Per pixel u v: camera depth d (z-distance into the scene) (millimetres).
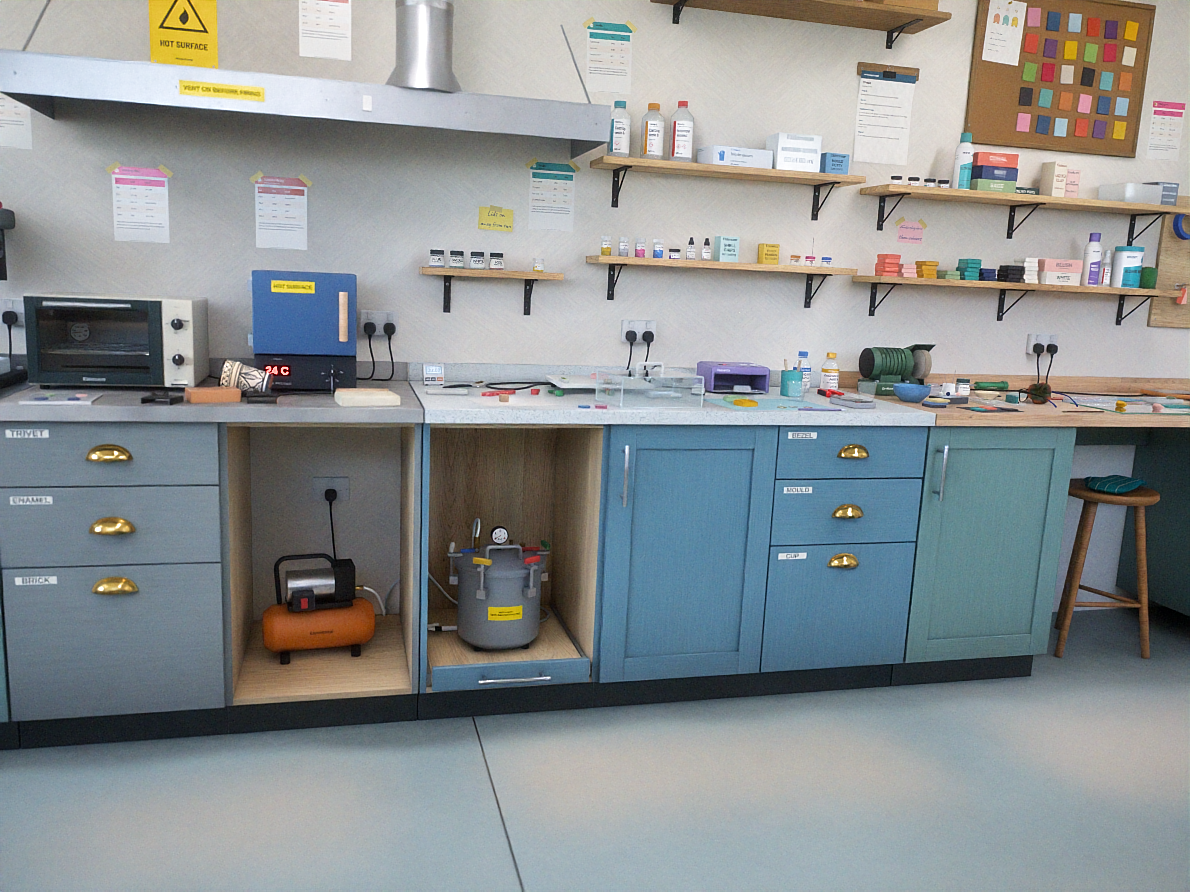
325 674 2698
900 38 3283
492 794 2336
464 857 2079
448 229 3022
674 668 2808
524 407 2566
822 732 2741
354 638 2812
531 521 3243
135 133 2755
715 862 2102
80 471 2308
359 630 2806
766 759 2570
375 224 2965
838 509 2842
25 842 2062
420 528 2608
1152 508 3760
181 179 2807
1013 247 3540
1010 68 3394
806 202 3305
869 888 2035
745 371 3101
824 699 2962
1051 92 3447
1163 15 3521
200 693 2476
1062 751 2691
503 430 3161
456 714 2727
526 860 2078
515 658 2797
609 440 2650
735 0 2987
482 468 3167
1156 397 3476
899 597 2958
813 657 2920
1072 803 2415
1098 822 2333
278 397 2544
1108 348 3726
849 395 3217
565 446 3087
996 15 3343
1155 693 3121
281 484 3036
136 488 2347
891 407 2935
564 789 2373
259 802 2255
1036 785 2497
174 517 2381
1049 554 3071
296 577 2748
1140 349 3764
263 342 2570
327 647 2819
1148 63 3542
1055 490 3032
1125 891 2064
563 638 2969
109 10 2684
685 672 2819
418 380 3068
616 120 2984
